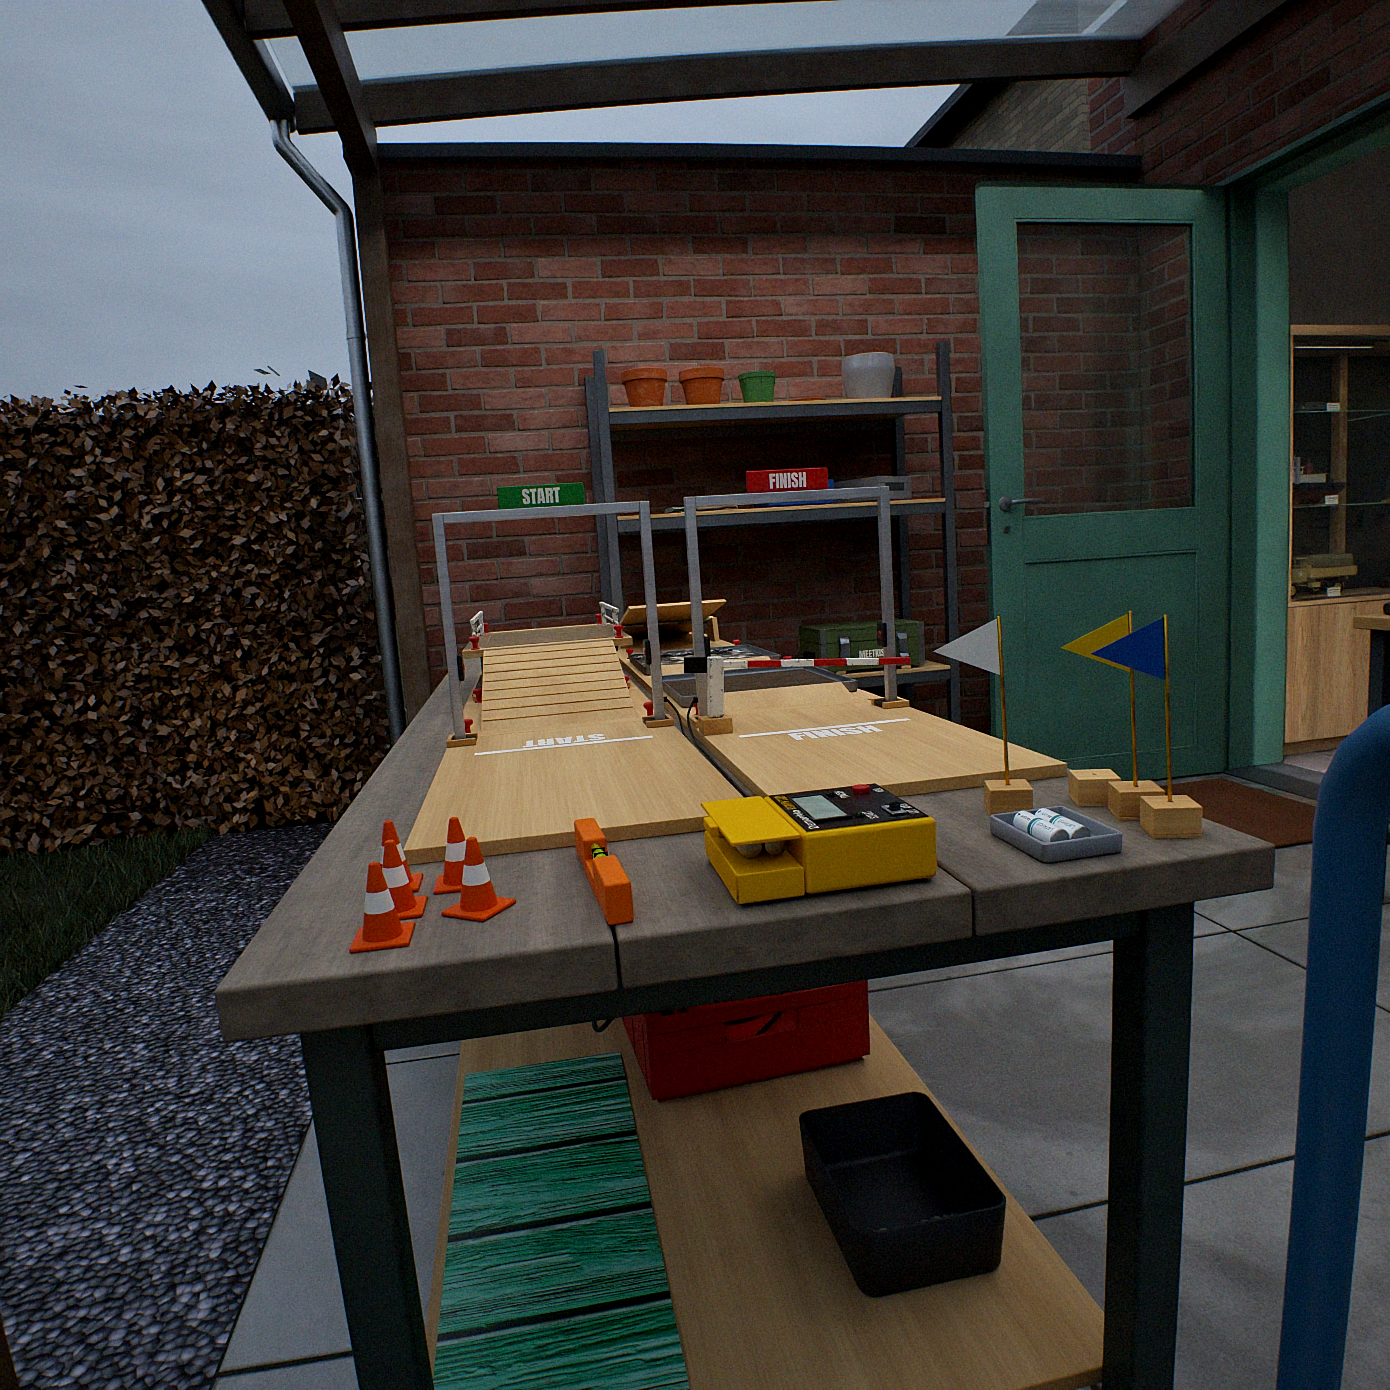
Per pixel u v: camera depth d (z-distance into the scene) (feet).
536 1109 3.825
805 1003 3.915
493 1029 1.850
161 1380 3.509
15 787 11.532
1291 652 11.551
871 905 1.805
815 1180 3.132
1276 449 11.015
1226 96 10.135
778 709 3.884
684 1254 2.963
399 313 10.409
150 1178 4.804
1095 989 6.163
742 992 1.937
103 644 11.511
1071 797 2.414
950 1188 3.145
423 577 10.840
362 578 11.905
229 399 11.871
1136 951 2.125
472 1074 4.127
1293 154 9.465
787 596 11.671
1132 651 2.049
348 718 12.004
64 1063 6.070
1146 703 11.020
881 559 3.705
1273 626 11.327
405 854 2.234
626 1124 3.683
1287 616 11.479
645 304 10.886
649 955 1.733
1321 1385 1.235
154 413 11.016
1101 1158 4.464
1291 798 10.053
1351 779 1.102
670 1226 3.097
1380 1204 3.962
